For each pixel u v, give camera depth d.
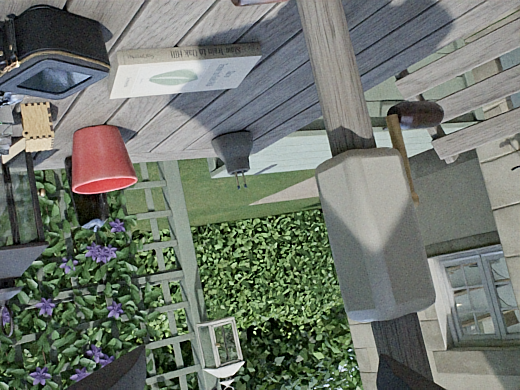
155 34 0.709
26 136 0.832
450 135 1.498
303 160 2.742
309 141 2.369
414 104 0.595
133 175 1.006
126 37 0.701
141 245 2.443
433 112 0.604
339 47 0.550
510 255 3.667
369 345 7.437
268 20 0.736
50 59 0.583
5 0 0.573
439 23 0.864
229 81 0.866
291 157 2.615
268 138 1.345
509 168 3.611
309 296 9.943
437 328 6.492
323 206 0.551
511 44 1.284
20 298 2.159
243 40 0.781
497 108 3.639
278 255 10.007
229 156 1.232
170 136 1.167
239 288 9.554
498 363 5.885
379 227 0.510
